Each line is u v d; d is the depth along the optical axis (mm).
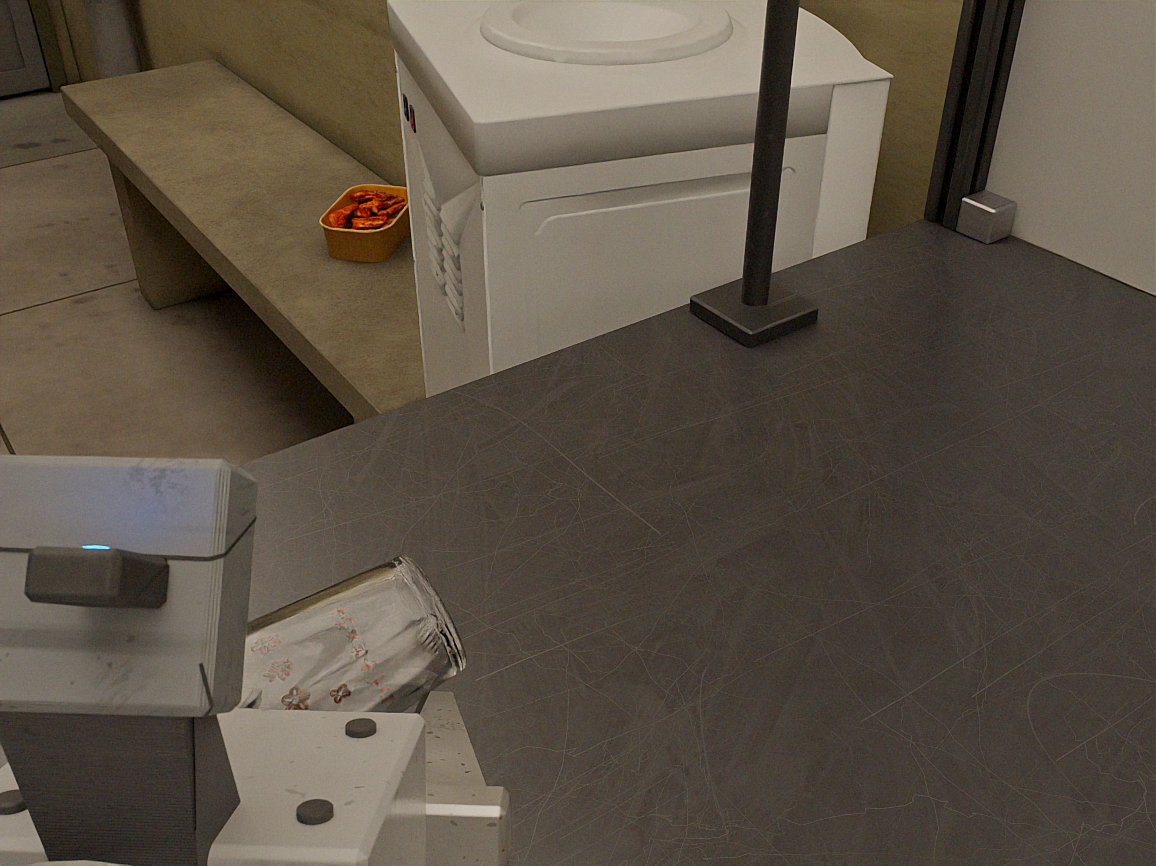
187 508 163
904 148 1037
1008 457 627
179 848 172
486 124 801
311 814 186
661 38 901
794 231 931
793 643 513
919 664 502
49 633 160
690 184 880
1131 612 528
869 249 836
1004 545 567
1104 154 772
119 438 2177
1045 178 815
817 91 867
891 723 475
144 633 160
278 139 2177
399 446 637
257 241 1816
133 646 160
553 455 630
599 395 679
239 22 2381
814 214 928
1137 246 775
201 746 169
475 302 941
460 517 586
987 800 444
